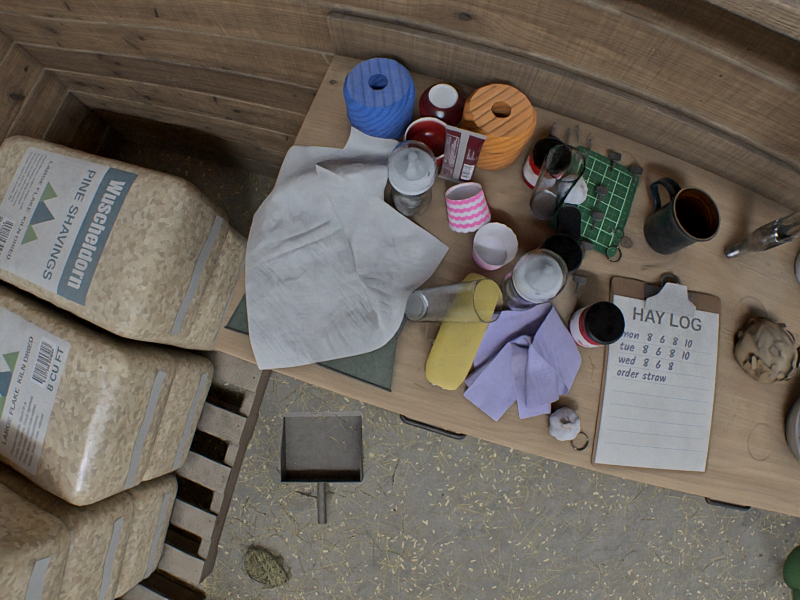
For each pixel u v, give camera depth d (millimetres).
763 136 607
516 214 721
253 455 1472
